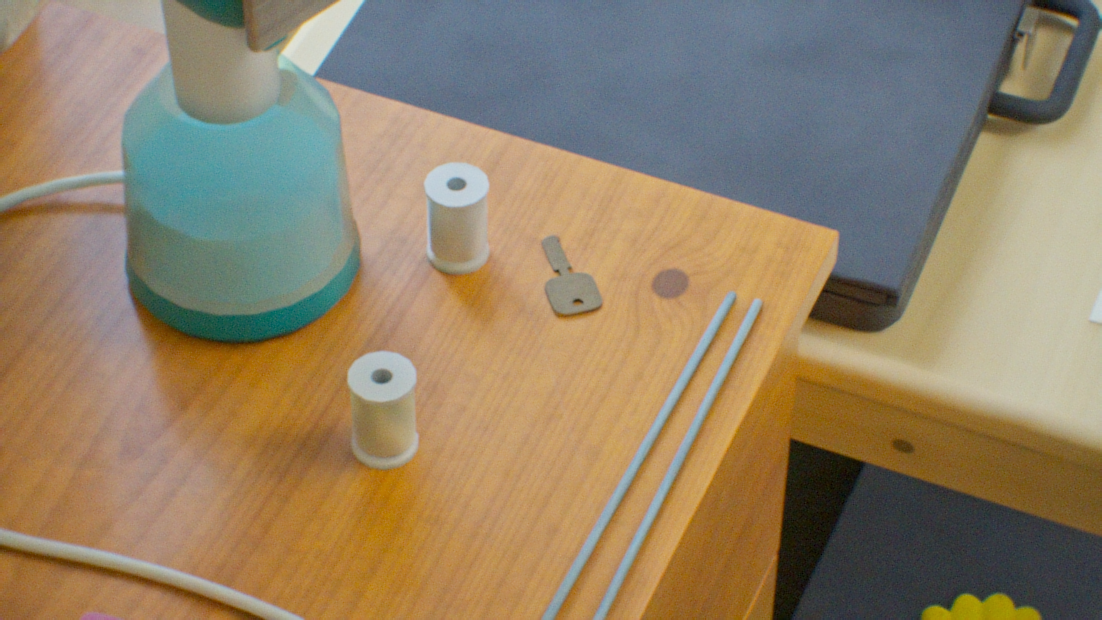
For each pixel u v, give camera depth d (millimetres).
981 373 1509
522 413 1269
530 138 1572
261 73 1231
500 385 1280
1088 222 1590
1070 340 1527
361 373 1225
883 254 1513
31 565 1205
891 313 1517
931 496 2479
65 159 1379
